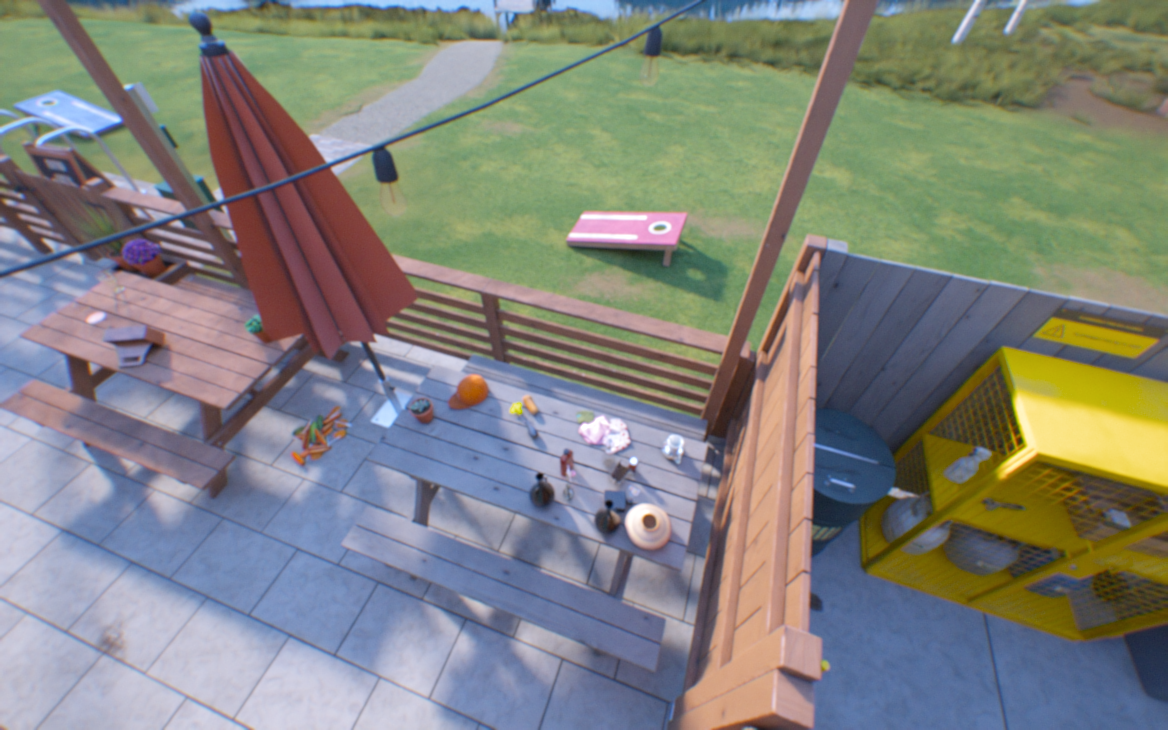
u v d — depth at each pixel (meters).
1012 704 2.509
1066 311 2.024
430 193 5.889
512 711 2.453
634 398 3.818
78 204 4.206
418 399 2.724
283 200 2.168
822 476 2.434
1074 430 1.882
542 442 2.674
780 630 1.140
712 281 4.830
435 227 5.393
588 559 2.970
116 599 2.773
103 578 2.848
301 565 2.917
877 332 2.414
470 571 2.497
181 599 2.778
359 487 3.266
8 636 2.638
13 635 2.642
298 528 3.069
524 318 3.272
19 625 2.675
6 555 2.927
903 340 2.406
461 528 3.088
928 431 2.698
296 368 3.532
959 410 2.599
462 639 2.666
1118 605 2.537
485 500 2.440
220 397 2.845
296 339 3.174
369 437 3.534
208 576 2.865
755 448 2.297
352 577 2.875
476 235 5.301
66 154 4.584
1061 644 2.701
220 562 2.920
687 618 2.757
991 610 2.758
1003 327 2.174
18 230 4.718
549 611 2.376
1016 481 2.507
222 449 3.160
